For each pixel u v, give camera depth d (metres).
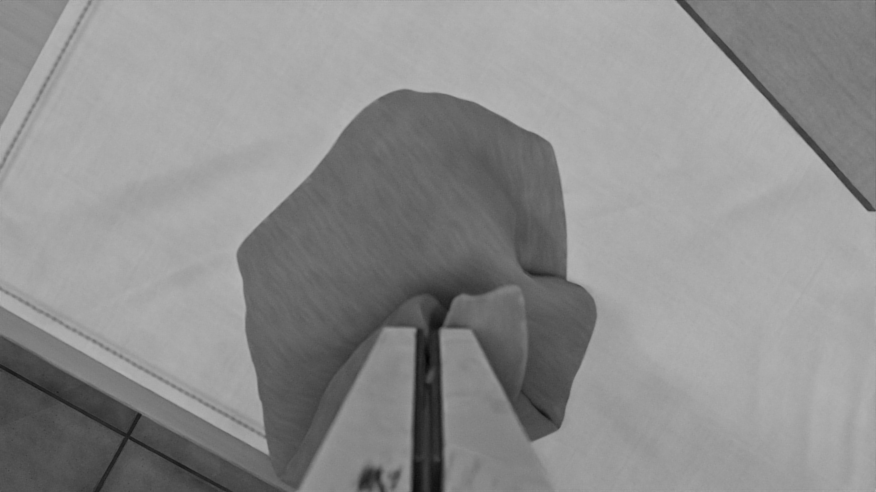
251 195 0.178
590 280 0.185
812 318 0.189
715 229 0.185
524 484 0.071
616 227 0.184
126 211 0.176
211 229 0.178
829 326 0.190
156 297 0.179
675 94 0.181
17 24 0.171
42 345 0.179
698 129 0.182
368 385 0.087
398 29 0.175
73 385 0.957
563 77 0.179
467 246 0.147
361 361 0.146
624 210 0.183
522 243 0.179
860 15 0.177
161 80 0.173
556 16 0.177
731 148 0.183
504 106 0.179
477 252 0.148
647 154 0.182
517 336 0.114
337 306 0.165
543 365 0.176
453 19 0.176
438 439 0.079
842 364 0.191
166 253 0.178
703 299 0.187
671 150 0.182
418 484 0.079
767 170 0.184
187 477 0.979
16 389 0.953
